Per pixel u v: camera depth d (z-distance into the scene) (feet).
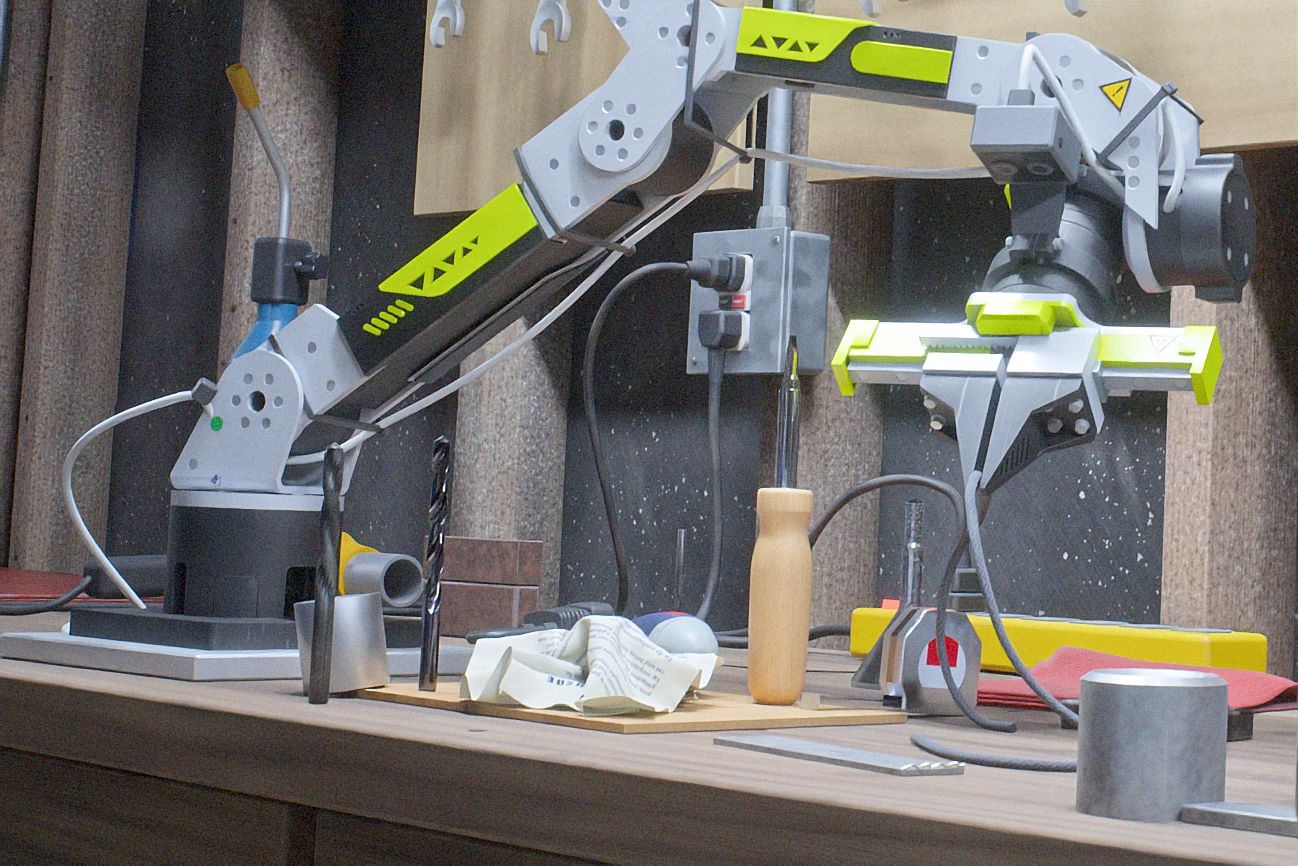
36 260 9.561
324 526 4.270
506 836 3.611
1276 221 5.967
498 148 7.588
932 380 4.258
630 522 7.564
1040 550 6.480
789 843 3.228
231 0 9.403
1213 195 4.386
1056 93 4.421
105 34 9.697
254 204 8.609
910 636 4.415
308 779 3.953
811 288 6.611
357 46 8.801
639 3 4.790
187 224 9.455
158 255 9.568
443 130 7.786
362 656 4.390
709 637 4.450
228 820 4.211
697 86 4.725
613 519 6.691
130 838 4.412
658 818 3.399
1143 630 5.409
